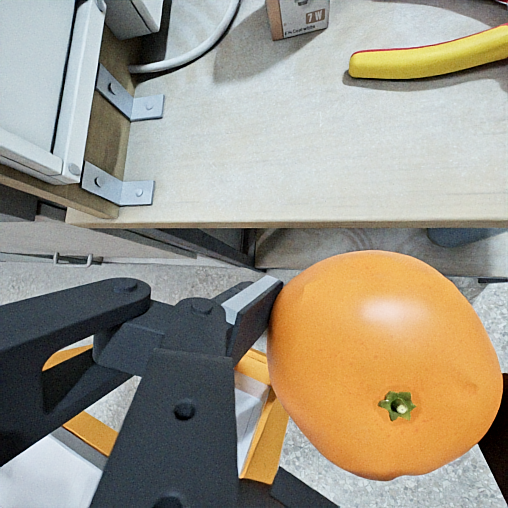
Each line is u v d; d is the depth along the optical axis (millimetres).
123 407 1041
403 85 171
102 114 200
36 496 242
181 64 220
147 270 1095
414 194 161
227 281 993
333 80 184
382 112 172
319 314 66
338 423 63
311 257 721
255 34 207
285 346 70
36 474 245
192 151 208
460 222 157
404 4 178
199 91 214
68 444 244
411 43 173
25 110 135
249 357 714
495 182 150
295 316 70
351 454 63
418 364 58
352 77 181
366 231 692
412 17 175
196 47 213
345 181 173
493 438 66
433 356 58
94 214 211
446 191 156
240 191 193
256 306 71
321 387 64
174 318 51
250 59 205
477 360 59
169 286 1057
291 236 744
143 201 211
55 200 179
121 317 52
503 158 151
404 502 757
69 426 267
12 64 129
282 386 72
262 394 626
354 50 183
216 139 204
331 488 811
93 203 195
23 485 247
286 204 182
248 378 692
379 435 61
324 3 174
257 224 194
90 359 59
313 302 68
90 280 1168
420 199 159
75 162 155
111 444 262
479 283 778
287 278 933
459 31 166
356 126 176
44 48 143
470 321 62
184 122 214
